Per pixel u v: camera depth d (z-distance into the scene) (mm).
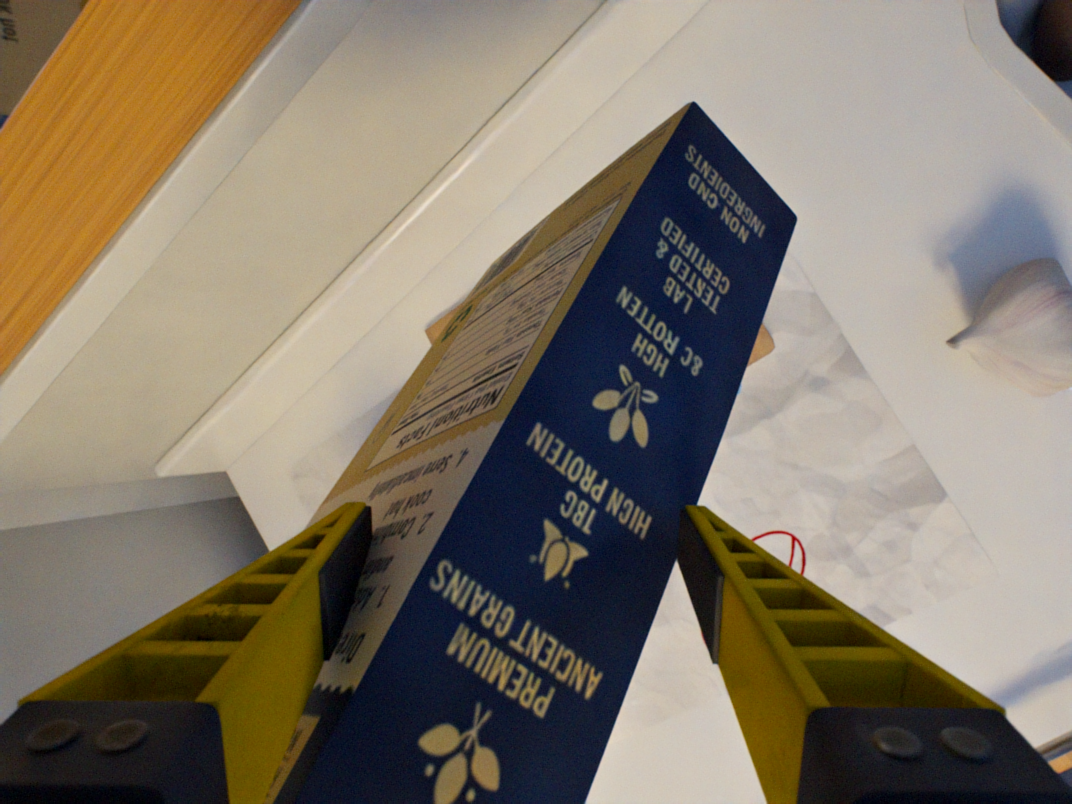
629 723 511
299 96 374
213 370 536
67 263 195
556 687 126
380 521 151
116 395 494
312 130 398
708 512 142
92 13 146
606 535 141
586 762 126
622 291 160
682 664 496
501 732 119
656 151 184
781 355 470
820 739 76
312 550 121
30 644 484
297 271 495
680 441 158
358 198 467
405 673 113
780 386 470
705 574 123
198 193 200
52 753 71
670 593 499
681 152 185
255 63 179
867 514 450
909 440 441
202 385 544
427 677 115
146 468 598
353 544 132
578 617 132
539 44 444
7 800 68
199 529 646
